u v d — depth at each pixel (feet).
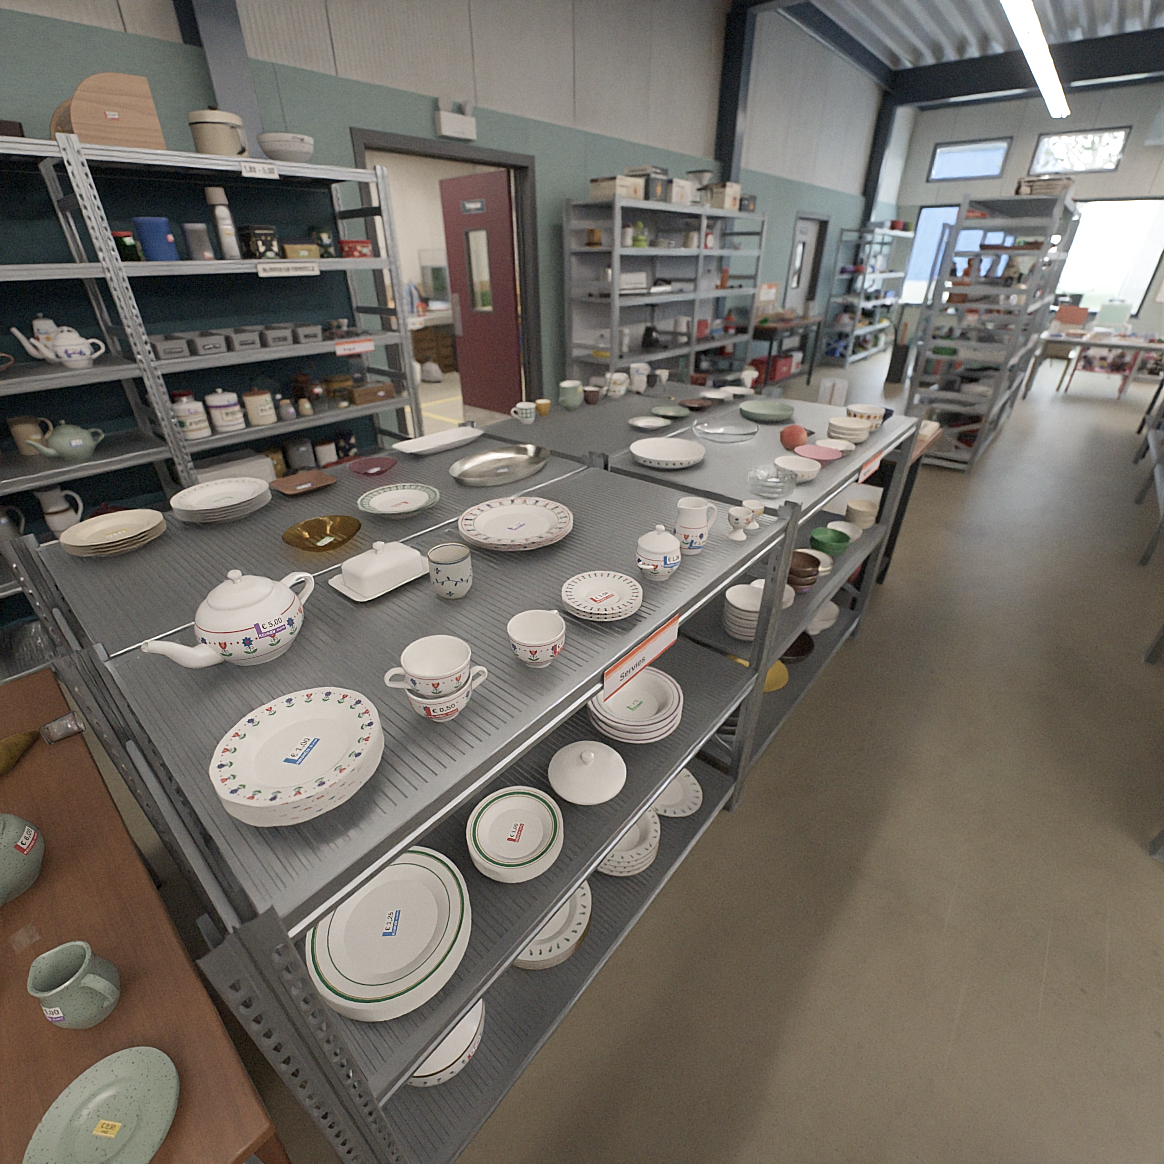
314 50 9.454
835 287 30.288
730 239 19.911
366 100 10.126
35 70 7.051
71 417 8.019
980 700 7.272
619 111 15.049
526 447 5.588
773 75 19.917
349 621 3.055
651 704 4.344
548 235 14.332
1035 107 28.647
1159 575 10.081
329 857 1.841
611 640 2.896
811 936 4.752
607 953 4.257
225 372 9.332
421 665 2.408
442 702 2.245
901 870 5.257
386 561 3.285
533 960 4.014
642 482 4.911
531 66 12.639
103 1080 1.962
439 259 33.554
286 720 2.204
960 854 5.388
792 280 26.793
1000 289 12.917
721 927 4.829
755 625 5.145
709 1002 4.333
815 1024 4.193
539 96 13.053
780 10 18.090
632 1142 3.628
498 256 14.648
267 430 8.685
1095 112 27.347
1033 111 28.752
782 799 5.977
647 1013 4.273
